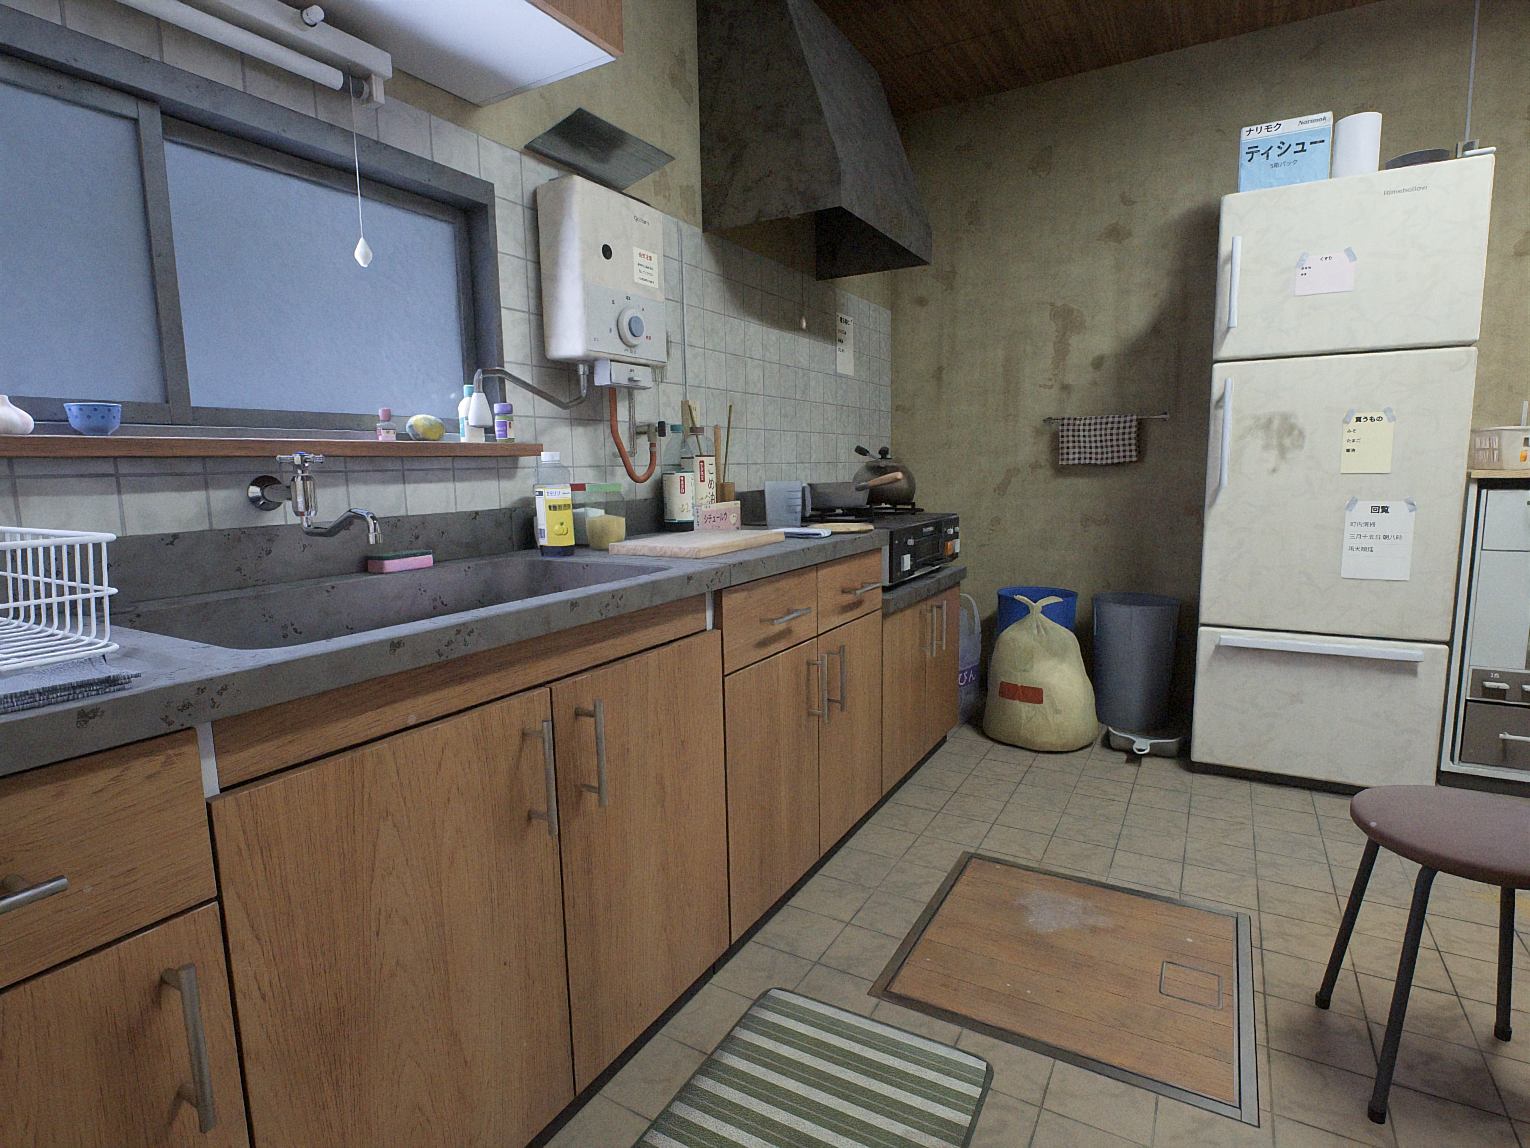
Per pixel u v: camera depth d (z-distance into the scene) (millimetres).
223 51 1131
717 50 2078
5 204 960
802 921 1673
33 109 977
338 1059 802
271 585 1206
